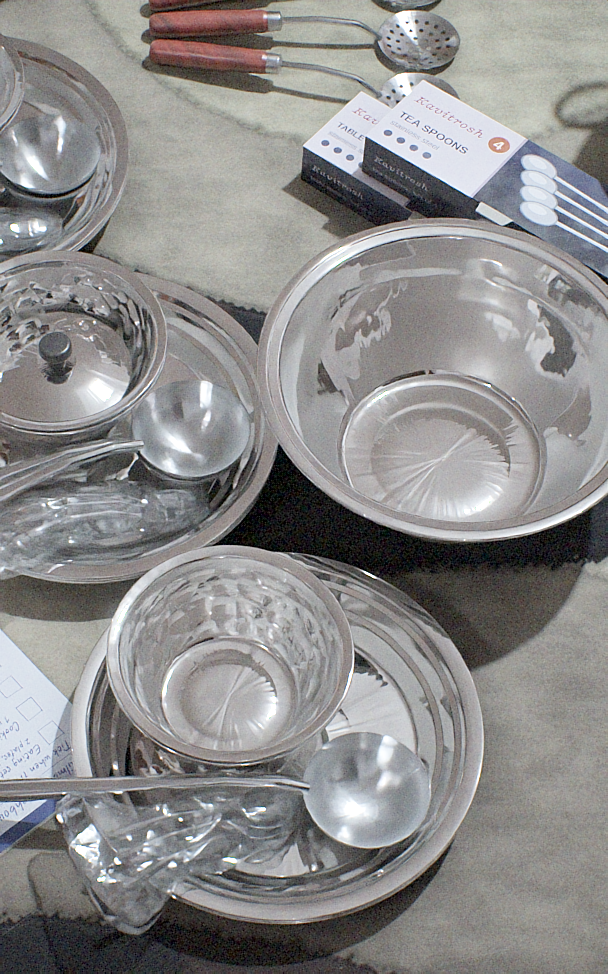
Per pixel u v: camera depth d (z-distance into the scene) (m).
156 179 1.754
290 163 1.770
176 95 1.807
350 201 1.736
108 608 1.531
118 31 1.847
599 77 1.842
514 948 1.402
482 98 1.821
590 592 1.555
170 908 1.408
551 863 1.437
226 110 1.800
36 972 1.379
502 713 1.498
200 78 1.819
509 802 1.461
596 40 1.867
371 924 1.408
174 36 1.833
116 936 1.395
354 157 1.719
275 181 1.758
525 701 1.504
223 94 1.810
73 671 1.502
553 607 1.547
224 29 1.825
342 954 1.395
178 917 1.405
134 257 1.708
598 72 1.845
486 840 1.444
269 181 1.758
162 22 1.826
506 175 1.658
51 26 1.847
